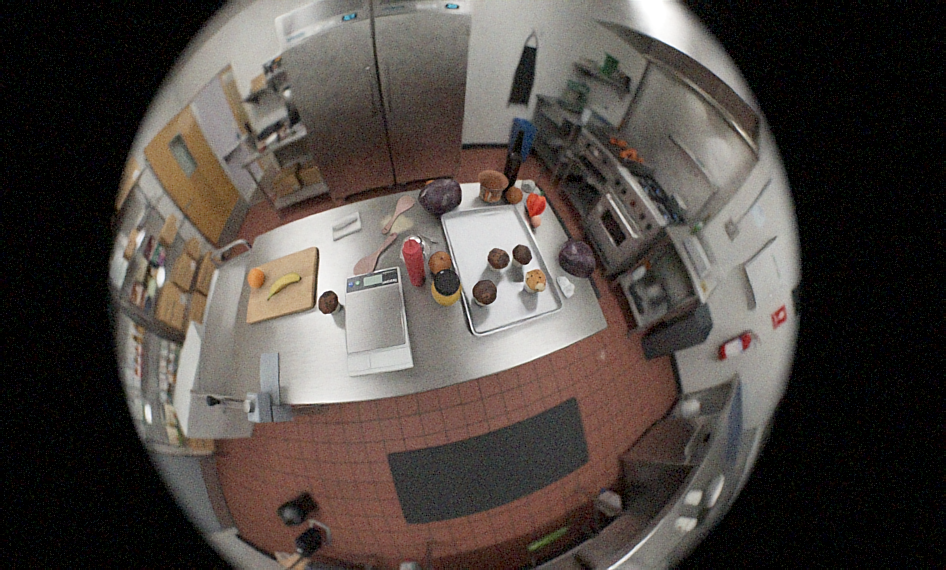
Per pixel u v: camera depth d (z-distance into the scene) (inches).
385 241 27.89
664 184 46.51
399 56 36.07
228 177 59.61
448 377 20.95
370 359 20.01
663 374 51.81
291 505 23.19
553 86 71.97
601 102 62.62
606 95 57.59
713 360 30.75
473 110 82.85
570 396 51.16
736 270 21.76
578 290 26.32
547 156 91.66
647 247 49.26
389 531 30.74
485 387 52.57
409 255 19.74
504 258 24.42
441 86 47.47
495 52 56.67
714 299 32.68
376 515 33.08
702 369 35.72
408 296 24.83
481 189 30.82
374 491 36.96
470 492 38.64
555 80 68.70
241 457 30.13
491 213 31.46
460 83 47.53
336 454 40.58
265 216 78.24
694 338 33.25
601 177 63.34
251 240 71.19
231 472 24.42
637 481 27.75
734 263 22.49
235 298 26.00
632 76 38.38
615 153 51.92
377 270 26.19
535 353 22.39
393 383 20.29
